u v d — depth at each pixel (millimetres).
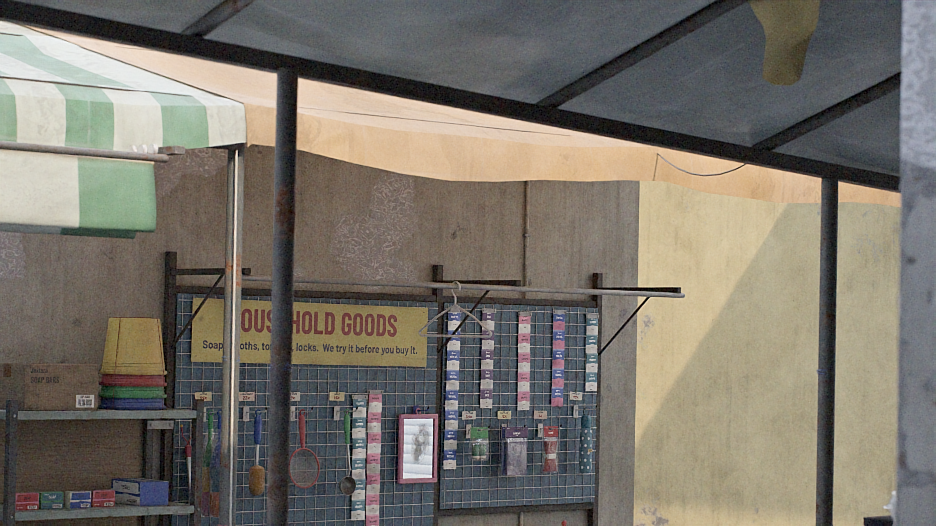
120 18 4731
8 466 7586
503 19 4847
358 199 9063
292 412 8757
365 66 5162
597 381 9897
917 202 3511
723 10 5092
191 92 6495
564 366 9755
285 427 4891
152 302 8402
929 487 3474
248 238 8698
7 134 5829
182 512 8052
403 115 7478
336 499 8914
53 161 5708
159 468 8416
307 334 8812
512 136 7078
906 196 3528
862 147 6105
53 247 8122
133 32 4676
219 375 8545
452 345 9311
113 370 8022
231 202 6374
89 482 8190
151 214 5878
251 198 8710
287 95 4908
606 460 9986
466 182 9450
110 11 4695
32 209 5649
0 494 7947
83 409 7854
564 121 5502
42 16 4533
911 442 3503
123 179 5837
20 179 5634
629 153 7378
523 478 9587
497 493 9487
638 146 7415
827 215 6174
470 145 6914
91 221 5763
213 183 8592
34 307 8068
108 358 8051
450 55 5041
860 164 6344
